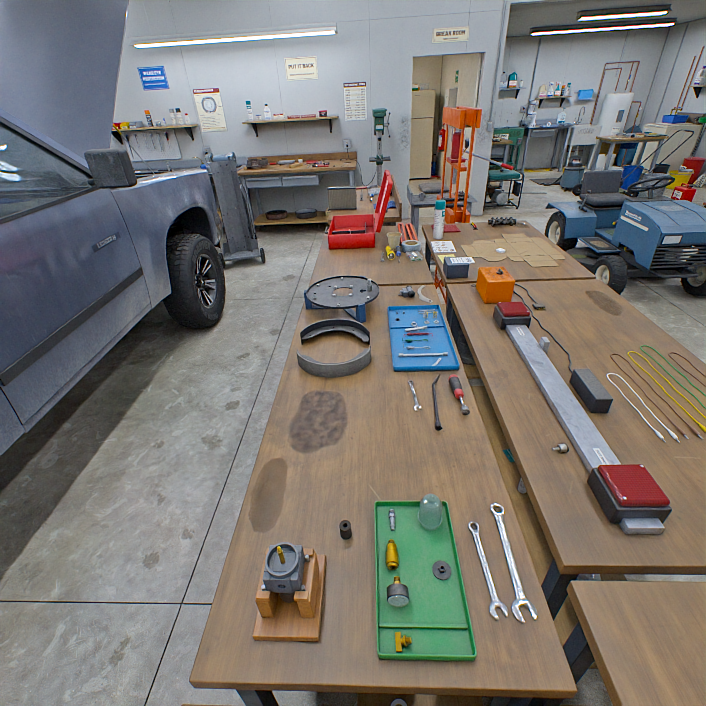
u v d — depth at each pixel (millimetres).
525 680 635
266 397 2603
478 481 959
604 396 1111
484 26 4726
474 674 645
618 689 619
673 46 7541
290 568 677
